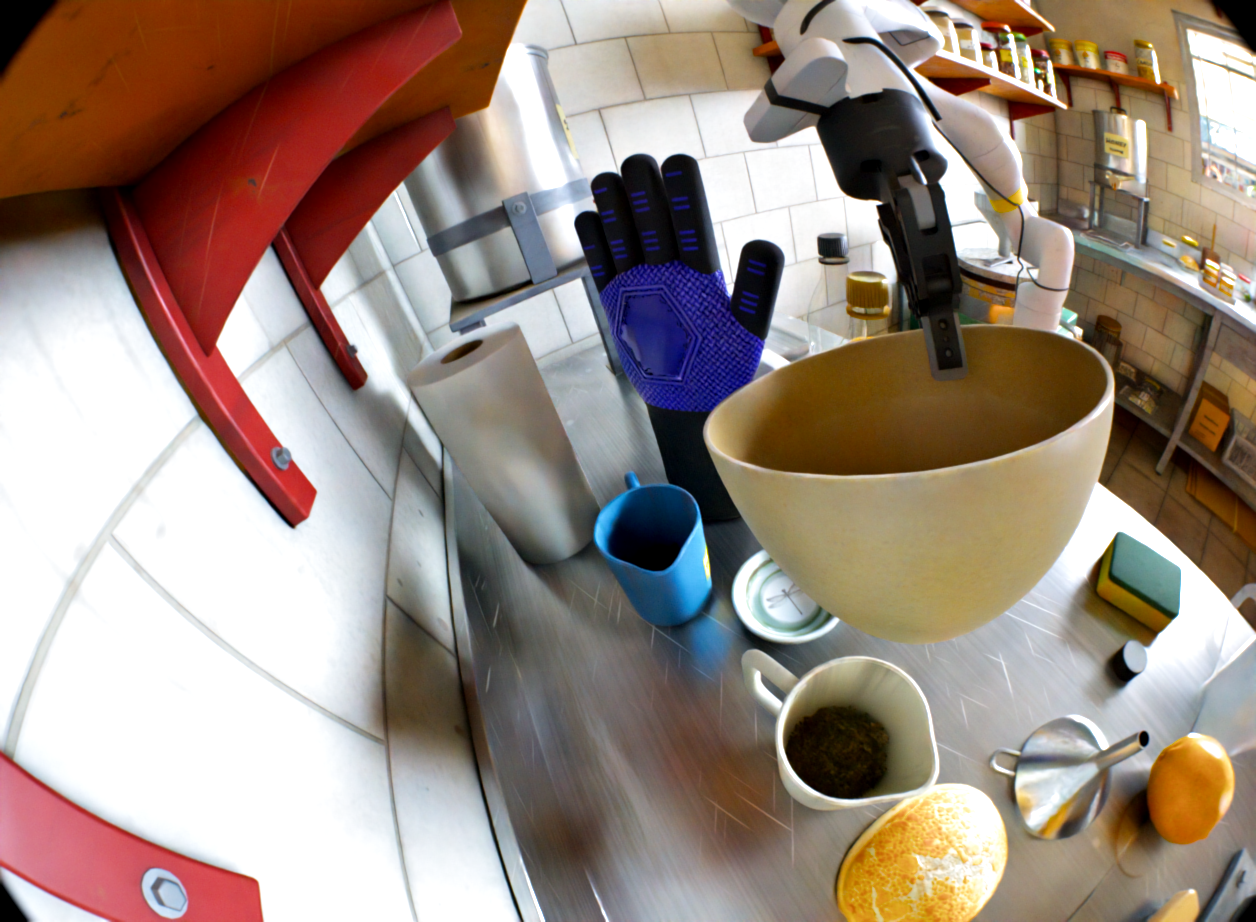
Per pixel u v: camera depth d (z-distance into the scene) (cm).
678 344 31.8
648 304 30.9
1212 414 62.3
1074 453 7.3
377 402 35.5
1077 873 8.4
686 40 55.6
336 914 6.2
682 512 35.2
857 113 15.8
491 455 35.3
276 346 20.1
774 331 70.7
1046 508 8.0
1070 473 7.5
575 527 43.6
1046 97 56.2
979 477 8.1
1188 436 77.6
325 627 15.7
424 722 19.3
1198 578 15.7
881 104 14.7
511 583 44.1
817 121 18.6
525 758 25.6
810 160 79.5
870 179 18.7
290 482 15.8
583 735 29.8
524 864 16.2
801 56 13.2
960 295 86.4
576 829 23.9
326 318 26.1
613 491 51.0
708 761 26.1
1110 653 18.3
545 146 35.7
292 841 7.1
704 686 30.7
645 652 34.4
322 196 21.6
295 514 16.0
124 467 7.1
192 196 7.9
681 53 57.3
